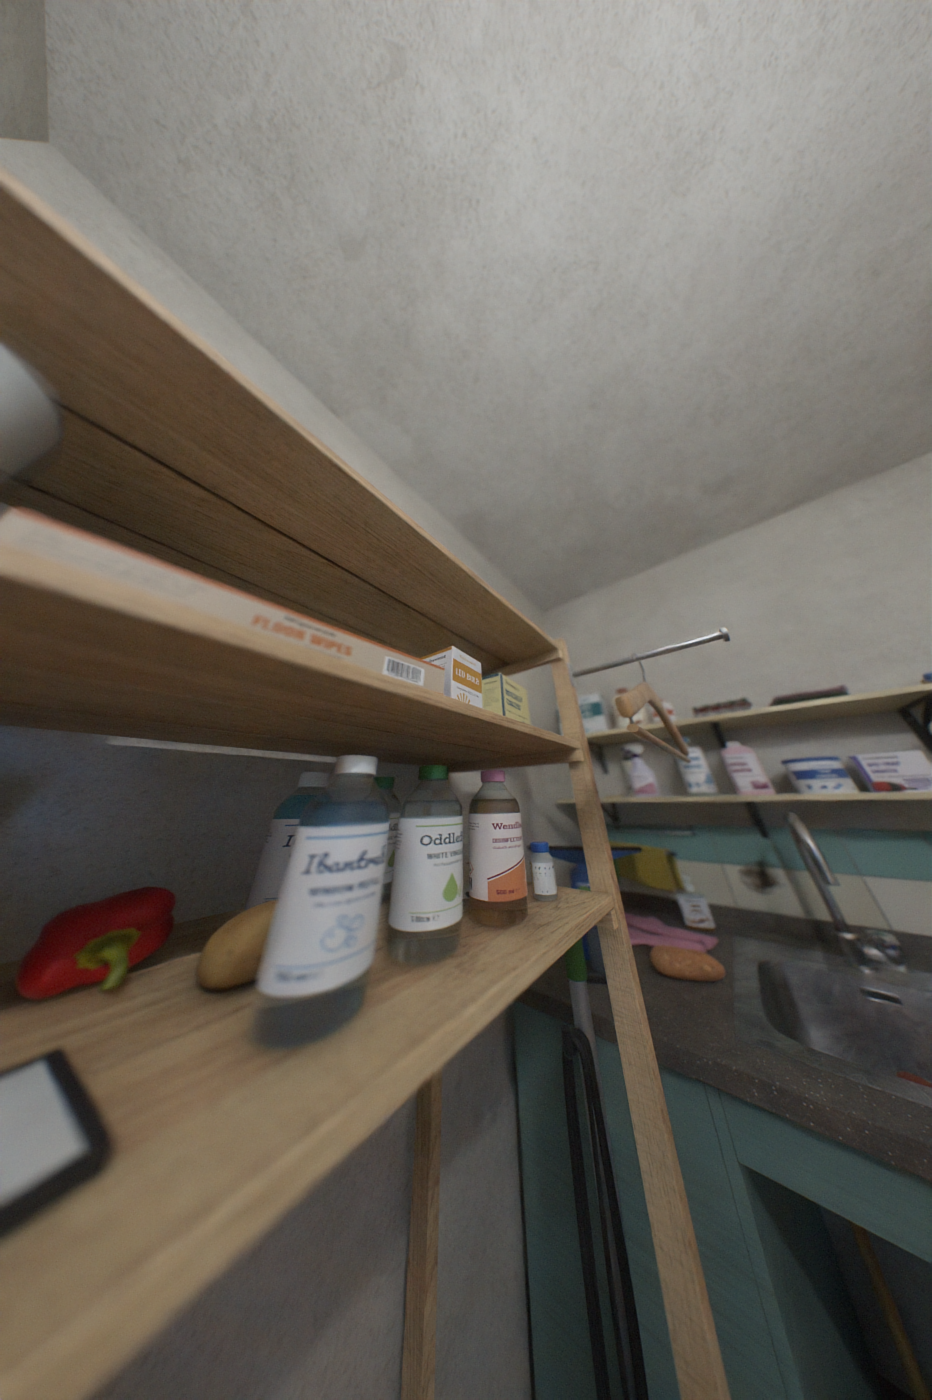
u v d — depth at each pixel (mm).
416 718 292
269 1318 309
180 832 377
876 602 992
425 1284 363
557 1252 476
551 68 491
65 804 319
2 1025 178
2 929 272
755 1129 411
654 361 824
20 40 445
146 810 361
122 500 290
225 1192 99
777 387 882
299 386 842
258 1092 133
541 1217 501
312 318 740
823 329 773
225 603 173
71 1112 119
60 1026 176
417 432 972
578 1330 436
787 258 670
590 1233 360
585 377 853
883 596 988
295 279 684
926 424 978
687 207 610
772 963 701
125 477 270
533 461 1062
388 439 989
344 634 223
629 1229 443
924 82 506
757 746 1036
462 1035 175
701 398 903
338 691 218
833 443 1026
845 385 881
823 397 906
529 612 1727
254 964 206
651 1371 390
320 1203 362
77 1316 76
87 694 214
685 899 906
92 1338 75
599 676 1507
